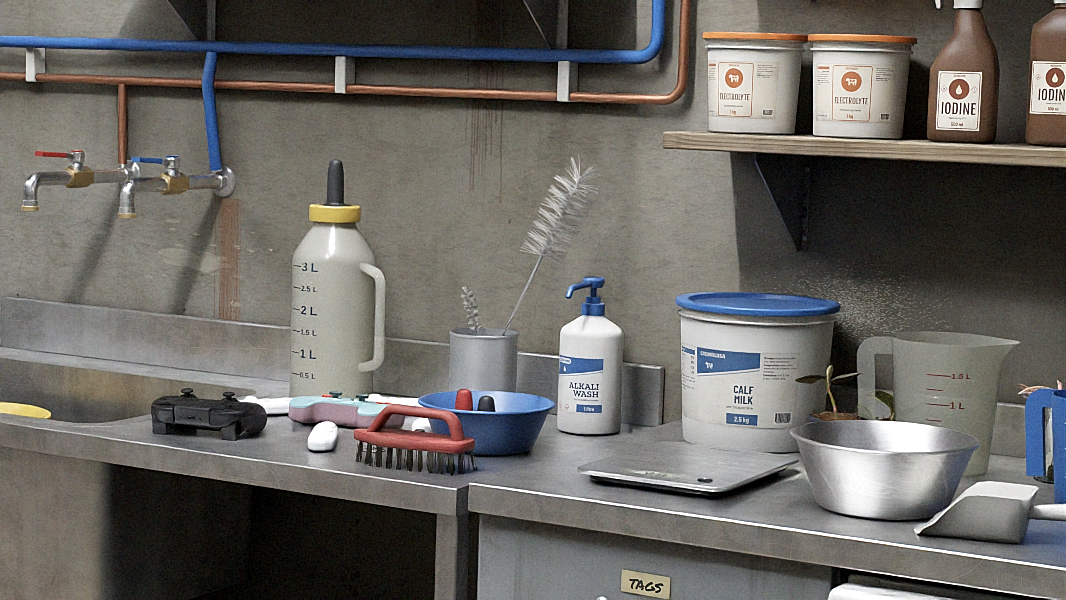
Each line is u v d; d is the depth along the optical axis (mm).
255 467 2669
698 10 2940
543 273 3100
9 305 3625
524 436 2744
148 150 3459
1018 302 2743
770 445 2710
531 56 3040
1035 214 2722
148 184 3204
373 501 2581
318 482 2621
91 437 2805
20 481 2950
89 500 2907
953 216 2778
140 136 3465
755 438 2707
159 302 3474
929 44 2775
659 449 2619
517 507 2430
